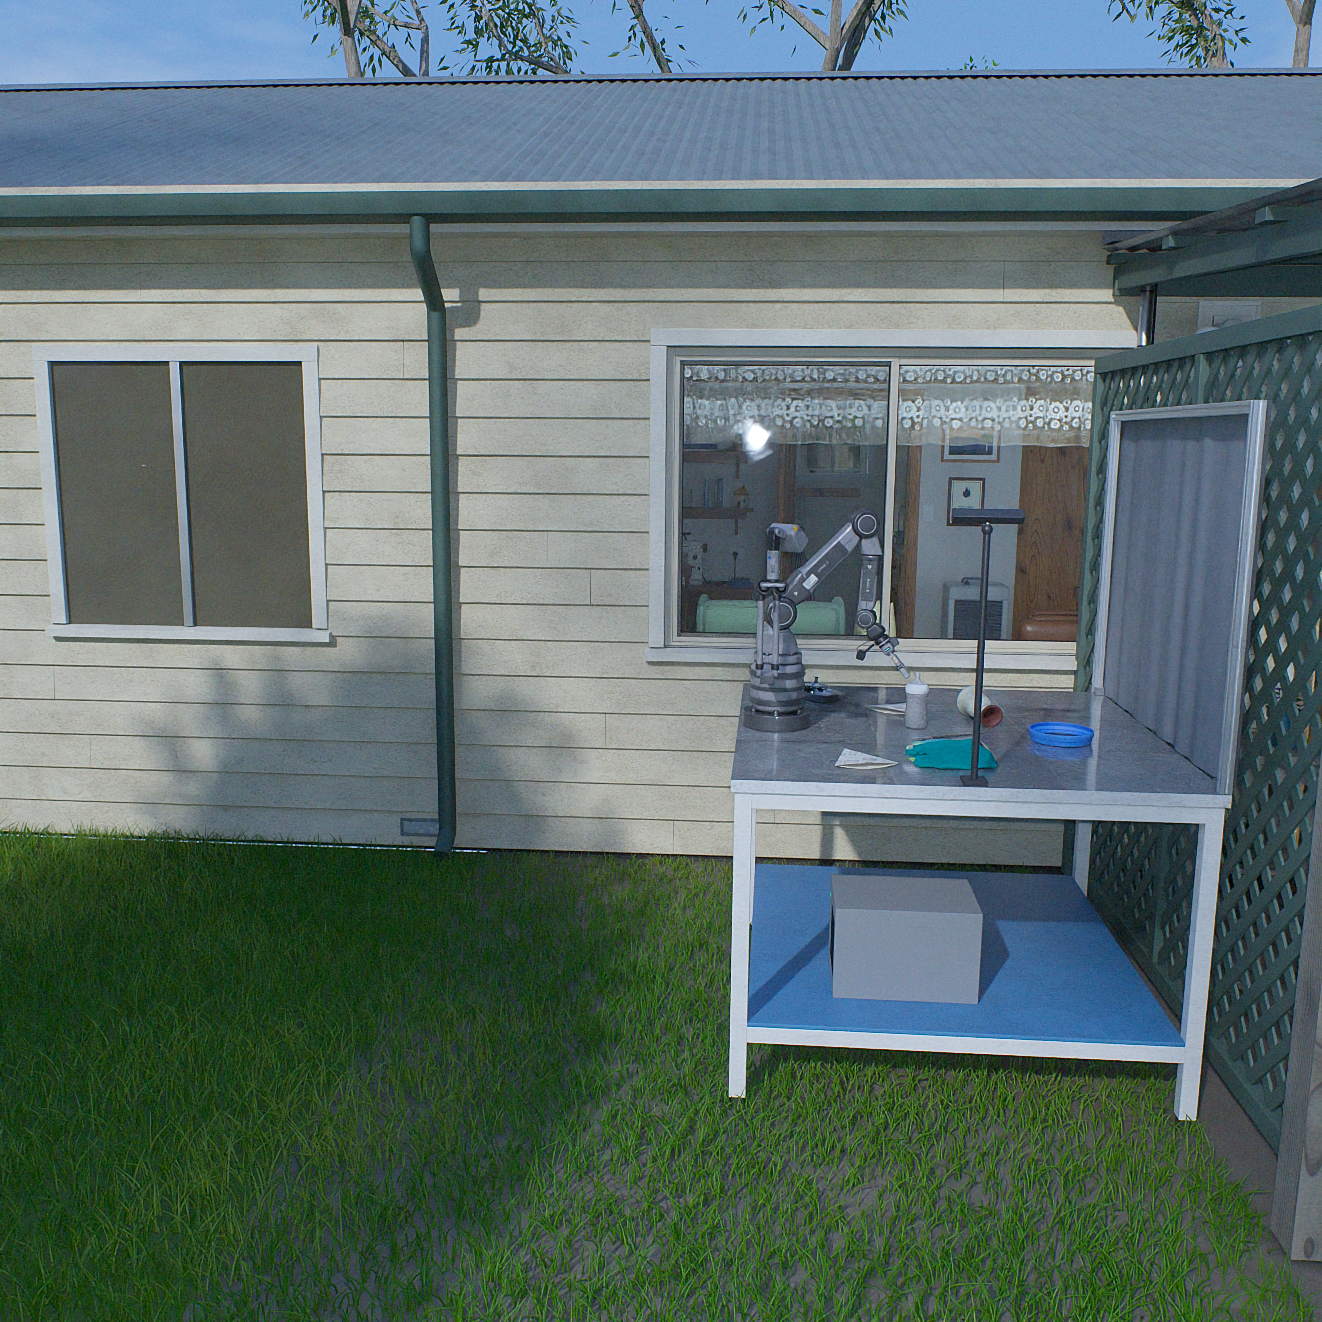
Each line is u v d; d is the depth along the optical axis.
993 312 4.780
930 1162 3.051
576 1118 3.238
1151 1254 2.649
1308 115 6.409
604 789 5.224
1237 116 6.394
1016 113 6.675
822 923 3.938
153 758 5.346
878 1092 3.380
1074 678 4.972
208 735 5.306
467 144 6.010
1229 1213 2.790
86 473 5.169
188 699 5.286
